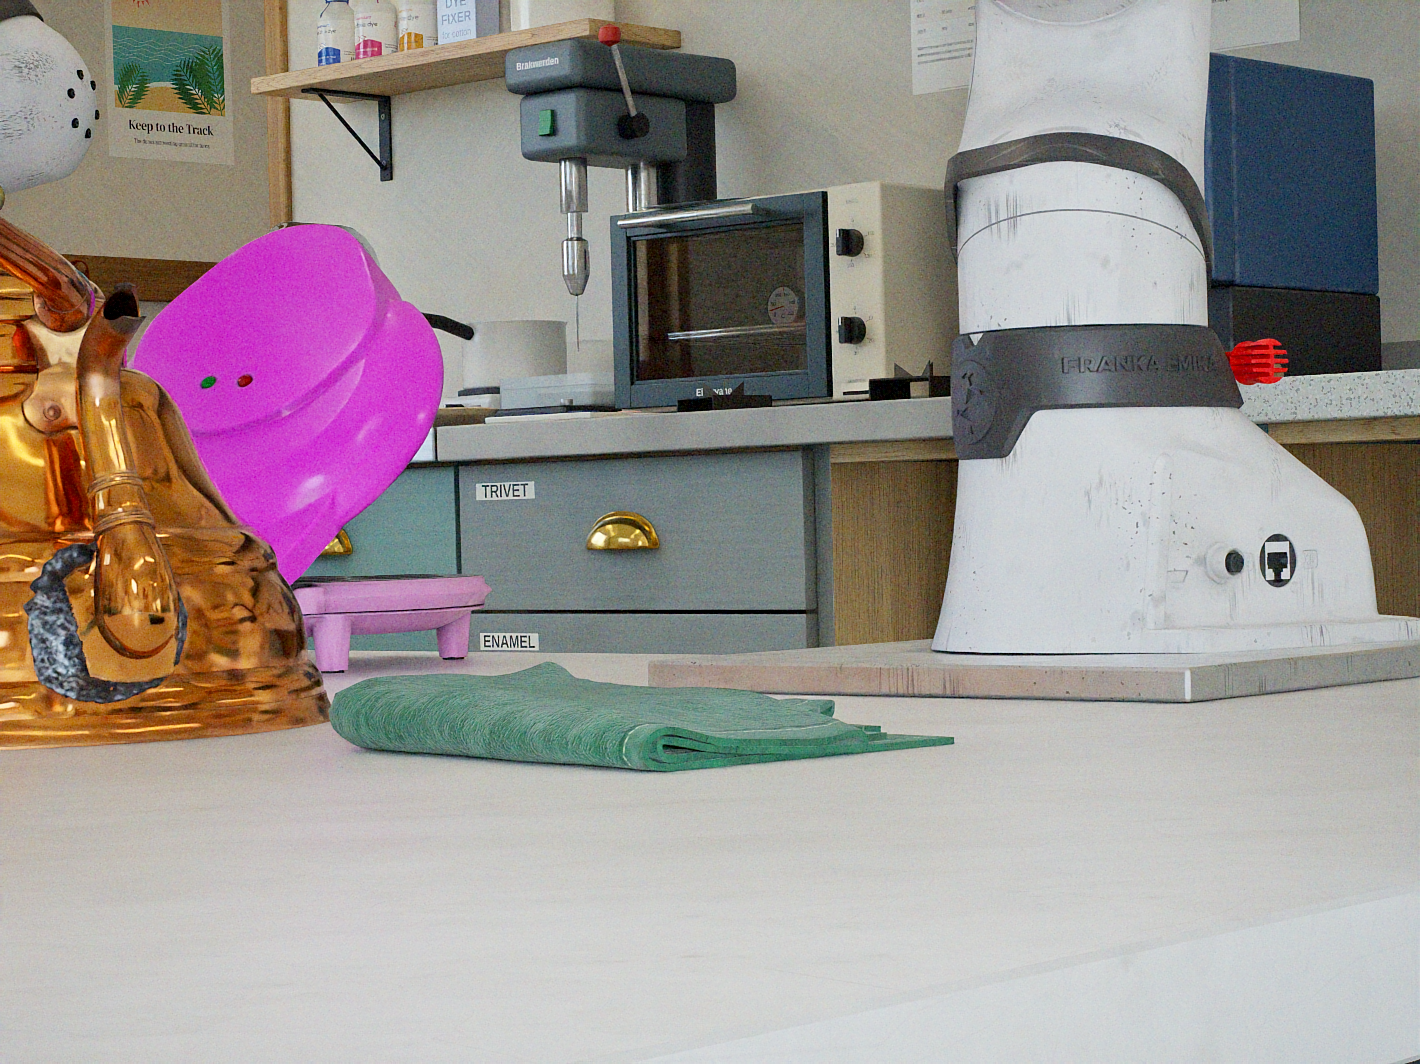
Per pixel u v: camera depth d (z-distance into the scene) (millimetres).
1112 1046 534
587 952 548
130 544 1129
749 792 860
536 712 981
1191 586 1339
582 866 685
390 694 1043
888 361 3305
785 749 964
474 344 3991
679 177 3863
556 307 4177
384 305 1689
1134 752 964
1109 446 1335
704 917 592
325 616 1632
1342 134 3187
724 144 3966
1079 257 1341
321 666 1637
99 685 1129
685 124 3832
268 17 4548
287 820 813
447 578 1678
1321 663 1271
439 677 1082
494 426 3323
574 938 567
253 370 1662
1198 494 1342
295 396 1639
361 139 4360
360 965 539
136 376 1219
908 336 3331
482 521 3382
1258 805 783
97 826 811
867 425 2976
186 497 1202
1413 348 3291
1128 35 1398
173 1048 457
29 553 1137
